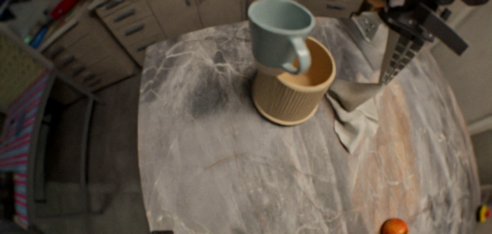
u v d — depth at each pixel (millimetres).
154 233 264
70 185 925
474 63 422
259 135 358
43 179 884
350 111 330
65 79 717
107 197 940
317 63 305
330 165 333
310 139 355
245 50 442
